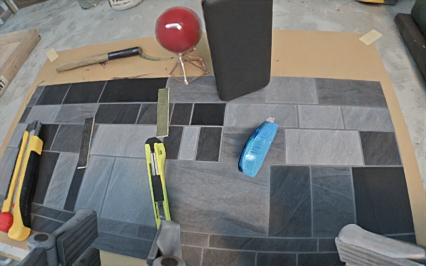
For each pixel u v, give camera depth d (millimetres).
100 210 266
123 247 242
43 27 528
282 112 303
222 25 225
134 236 247
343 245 109
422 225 212
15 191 275
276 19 405
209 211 253
